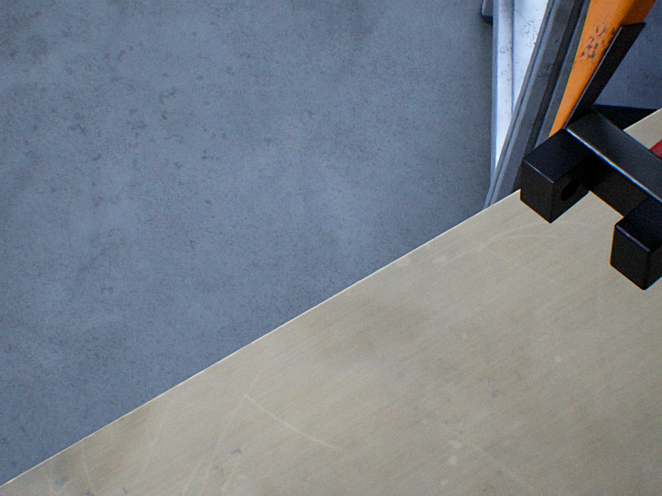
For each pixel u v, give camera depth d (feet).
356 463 3.546
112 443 3.529
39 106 7.324
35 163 7.201
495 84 7.015
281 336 3.660
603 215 3.843
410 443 3.573
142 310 6.938
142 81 7.414
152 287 6.986
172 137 7.301
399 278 3.740
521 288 3.749
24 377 6.776
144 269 7.019
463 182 7.300
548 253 3.792
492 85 7.104
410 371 3.645
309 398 3.602
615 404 3.643
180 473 3.510
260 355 3.638
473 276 3.754
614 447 3.600
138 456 3.520
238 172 7.248
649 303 3.754
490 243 3.793
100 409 6.739
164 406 3.572
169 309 6.948
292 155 7.302
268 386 3.608
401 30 7.621
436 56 7.572
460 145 7.380
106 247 7.051
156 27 7.541
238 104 7.395
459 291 3.736
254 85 7.443
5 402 6.725
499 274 3.761
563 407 3.632
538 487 3.549
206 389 3.595
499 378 3.651
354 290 3.720
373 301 3.711
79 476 3.493
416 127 7.404
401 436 3.578
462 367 3.657
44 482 3.482
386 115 7.421
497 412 3.617
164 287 6.989
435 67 7.547
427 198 7.254
